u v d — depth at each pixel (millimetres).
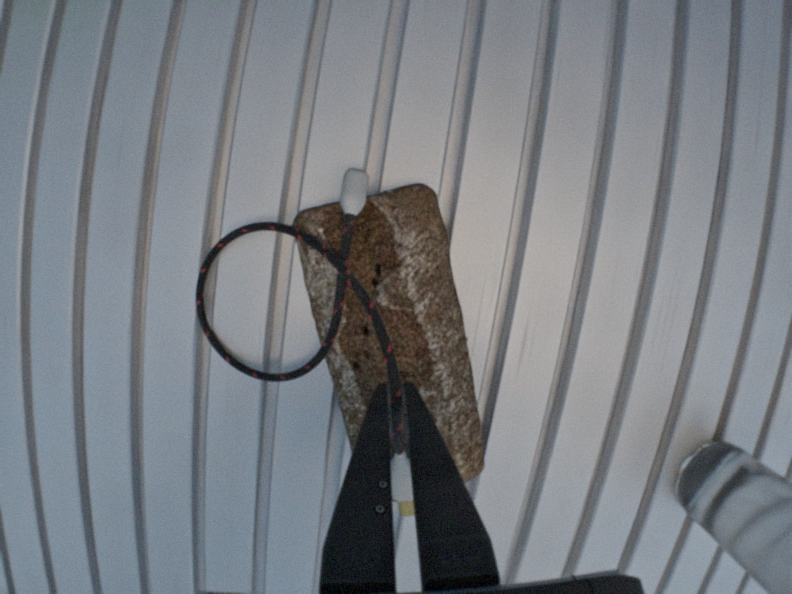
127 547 267
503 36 228
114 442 256
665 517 274
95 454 257
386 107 244
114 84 225
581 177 240
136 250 241
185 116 230
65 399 251
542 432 274
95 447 256
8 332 244
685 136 238
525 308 250
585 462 266
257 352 250
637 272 249
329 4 234
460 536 120
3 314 242
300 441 258
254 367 251
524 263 247
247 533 267
